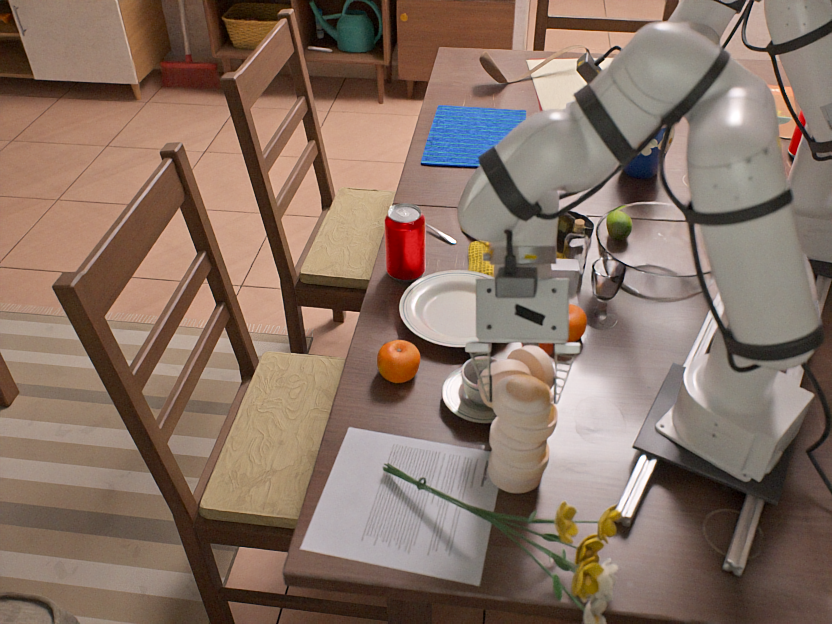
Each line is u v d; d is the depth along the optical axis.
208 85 3.711
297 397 1.512
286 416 1.475
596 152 0.790
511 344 1.188
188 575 1.737
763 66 1.977
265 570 1.751
